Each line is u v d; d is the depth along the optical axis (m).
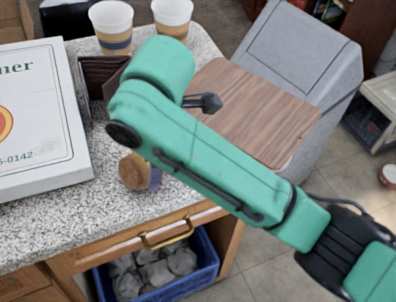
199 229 1.219
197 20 2.514
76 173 0.579
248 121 0.713
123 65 0.663
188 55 0.382
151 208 0.591
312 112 0.742
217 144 0.371
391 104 1.708
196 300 1.376
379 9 1.777
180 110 0.362
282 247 1.532
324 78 1.049
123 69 0.638
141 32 0.877
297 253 0.413
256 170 0.386
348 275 0.365
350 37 1.851
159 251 1.270
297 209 0.383
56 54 0.738
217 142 0.372
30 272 0.619
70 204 0.583
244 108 0.734
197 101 0.470
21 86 0.676
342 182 1.760
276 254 1.511
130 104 0.336
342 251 0.375
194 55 0.838
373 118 2.023
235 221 0.949
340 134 1.953
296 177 1.553
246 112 0.728
